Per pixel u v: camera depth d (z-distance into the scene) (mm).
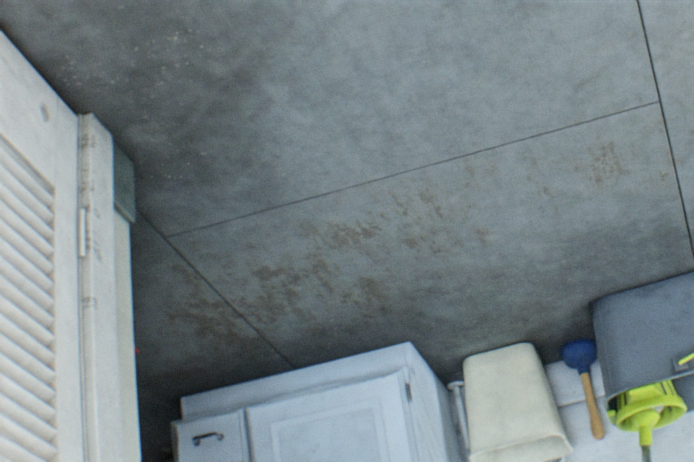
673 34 2335
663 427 3305
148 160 2314
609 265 3040
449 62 2265
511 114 2437
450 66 2275
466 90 2344
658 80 2446
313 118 2316
